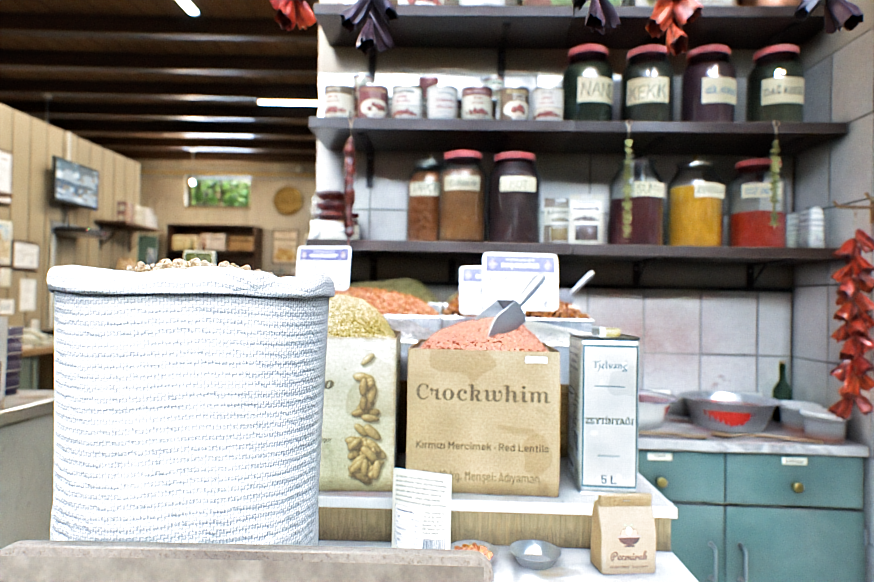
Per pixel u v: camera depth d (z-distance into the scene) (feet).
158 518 2.037
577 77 6.562
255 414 2.155
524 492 3.867
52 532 2.168
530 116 7.279
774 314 7.163
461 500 3.765
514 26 6.691
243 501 2.139
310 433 2.374
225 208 30.484
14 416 4.768
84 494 2.057
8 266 11.329
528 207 6.363
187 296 2.050
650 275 7.194
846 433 6.177
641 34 6.841
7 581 1.967
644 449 5.920
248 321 2.132
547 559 3.530
